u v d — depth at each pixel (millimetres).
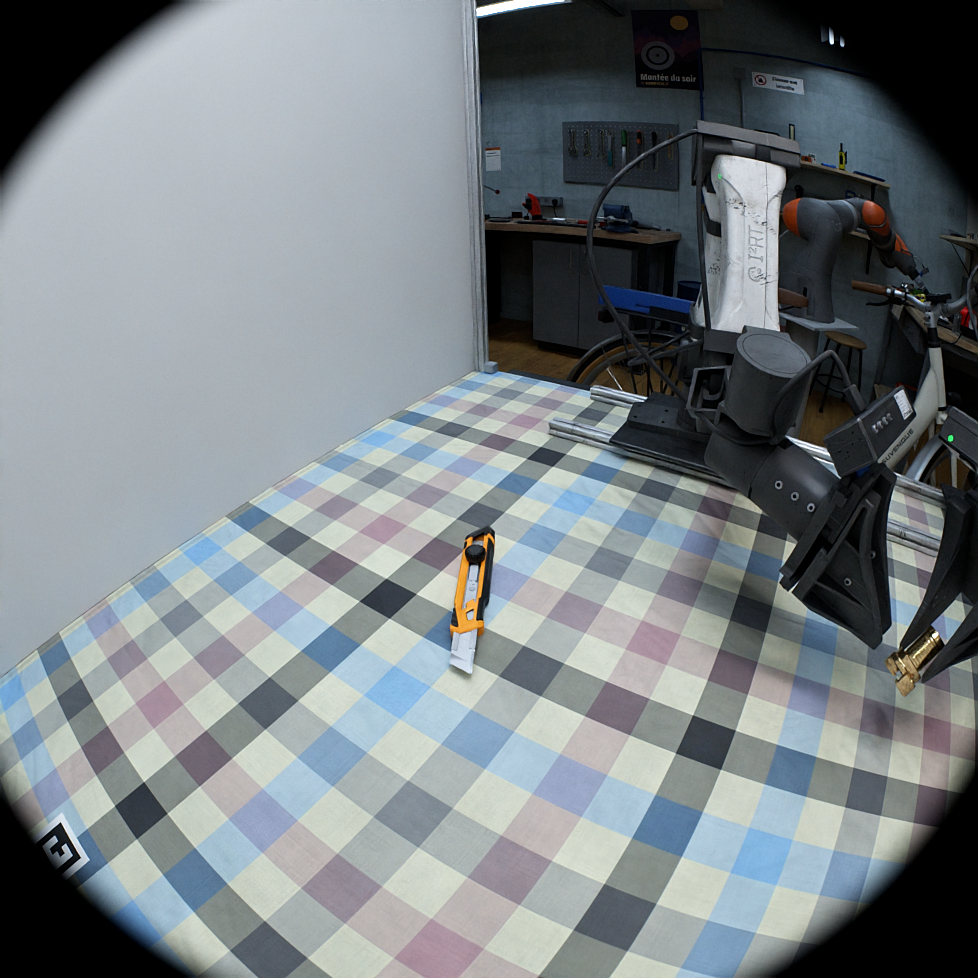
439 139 671
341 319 650
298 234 544
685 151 2759
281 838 264
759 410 307
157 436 473
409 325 765
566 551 514
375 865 254
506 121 3377
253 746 326
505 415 782
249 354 547
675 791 289
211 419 529
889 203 2042
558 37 2720
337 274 617
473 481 629
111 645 396
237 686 374
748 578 462
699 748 316
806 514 304
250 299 523
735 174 334
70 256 321
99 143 292
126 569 472
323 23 418
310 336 616
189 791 283
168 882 214
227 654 402
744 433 345
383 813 288
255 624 435
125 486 452
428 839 272
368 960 193
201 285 463
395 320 736
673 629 418
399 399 799
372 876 247
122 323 398
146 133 329
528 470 647
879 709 304
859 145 1967
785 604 426
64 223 301
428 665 400
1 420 307
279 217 512
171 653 397
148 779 284
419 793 302
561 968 188
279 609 452
